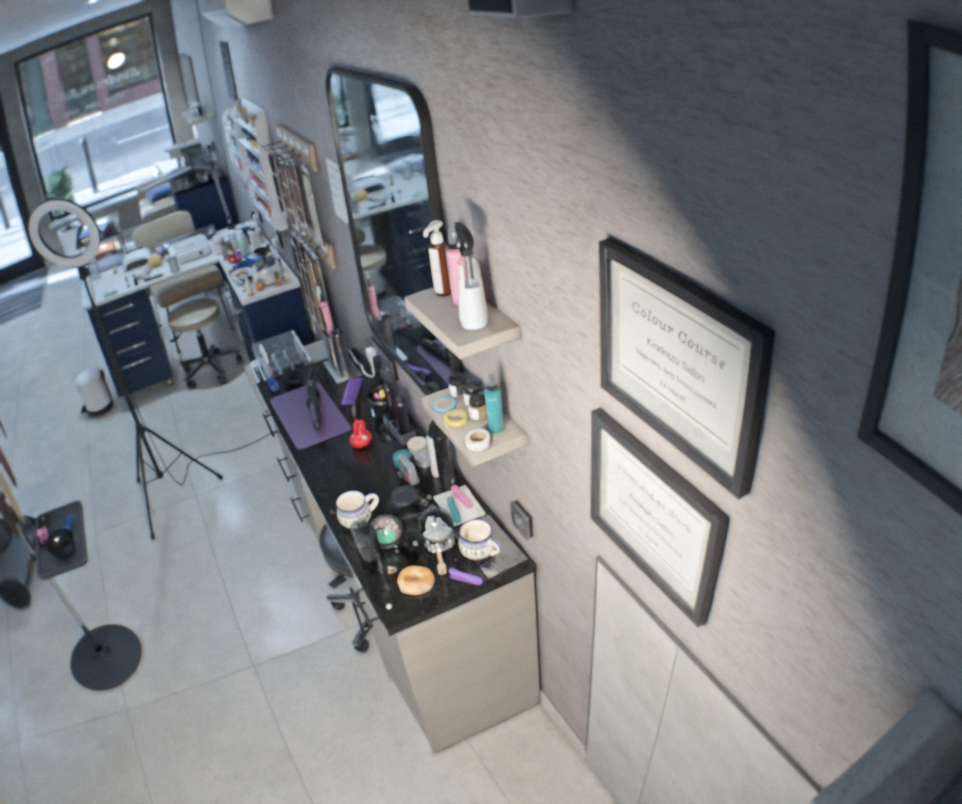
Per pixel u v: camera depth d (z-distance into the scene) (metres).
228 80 3.982
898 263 0.644
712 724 1.356
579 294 1.328
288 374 2.892
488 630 2.080
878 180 0.652
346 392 2.793
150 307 4.209
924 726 0.713
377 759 2.327
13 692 2.541
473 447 1.735
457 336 1.591
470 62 1.362
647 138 0.987
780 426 0.946
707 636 1.299
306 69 2.425
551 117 1.189
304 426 2.650
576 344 1.405
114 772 2.249
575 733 2.261
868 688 0.890
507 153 1.374
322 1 2.020
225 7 2.490
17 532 2.153
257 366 3.339
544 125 1.219
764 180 0.814
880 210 0.665
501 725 2.409
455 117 1.516
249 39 3.158
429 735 2.246
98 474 3.834
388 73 1.760
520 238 1.457
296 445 2.560
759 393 0.942
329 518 2.241
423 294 1.773
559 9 0.994
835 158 0.696
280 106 2.981
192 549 3.288
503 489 2.068
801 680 1.049
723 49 0.778
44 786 2.146
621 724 1.827
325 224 2.910
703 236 0.962
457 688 2.168
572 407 1.512
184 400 4.382
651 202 1.039
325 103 2.351
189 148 5.476
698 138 0.891
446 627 1.983
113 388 4.611
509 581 1.990
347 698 2.559
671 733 1.553
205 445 3.970
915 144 0.564
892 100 0.588
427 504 2.254
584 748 2.209
